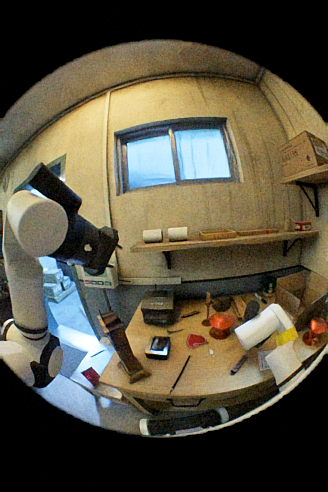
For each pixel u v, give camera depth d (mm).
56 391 416
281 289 443
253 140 639
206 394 228
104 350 805
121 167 873
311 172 328
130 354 325
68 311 1942
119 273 908
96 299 992
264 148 635
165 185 881
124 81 626
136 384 296
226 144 729
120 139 841
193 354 426
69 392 487
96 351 782
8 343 70
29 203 94
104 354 763
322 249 465
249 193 710
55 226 126
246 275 786
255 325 221
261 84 419
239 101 582
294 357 112
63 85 409
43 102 475
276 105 460
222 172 788
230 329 523
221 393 220
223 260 797
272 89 356
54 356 128
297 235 515
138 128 779
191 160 806
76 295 2556
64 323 1600
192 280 844
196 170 813
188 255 825
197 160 800
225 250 786
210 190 747
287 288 492
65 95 549
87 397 508
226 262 795
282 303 437
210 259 808
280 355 137
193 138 776
